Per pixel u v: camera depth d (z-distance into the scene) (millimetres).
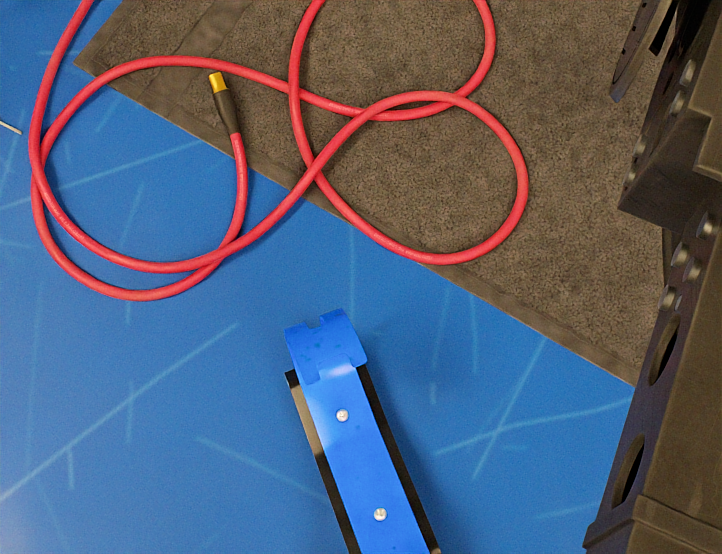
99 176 772
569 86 795
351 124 768
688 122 236
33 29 807
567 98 792
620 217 765
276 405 725
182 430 719
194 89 789
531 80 796
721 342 221
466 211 764
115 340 736
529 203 767
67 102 789
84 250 755
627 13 814
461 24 809
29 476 709
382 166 773
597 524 227
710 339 221
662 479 208
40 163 761
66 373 729
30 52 801
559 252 756
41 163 762
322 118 784
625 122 787
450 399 728
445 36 806
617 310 744
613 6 816
